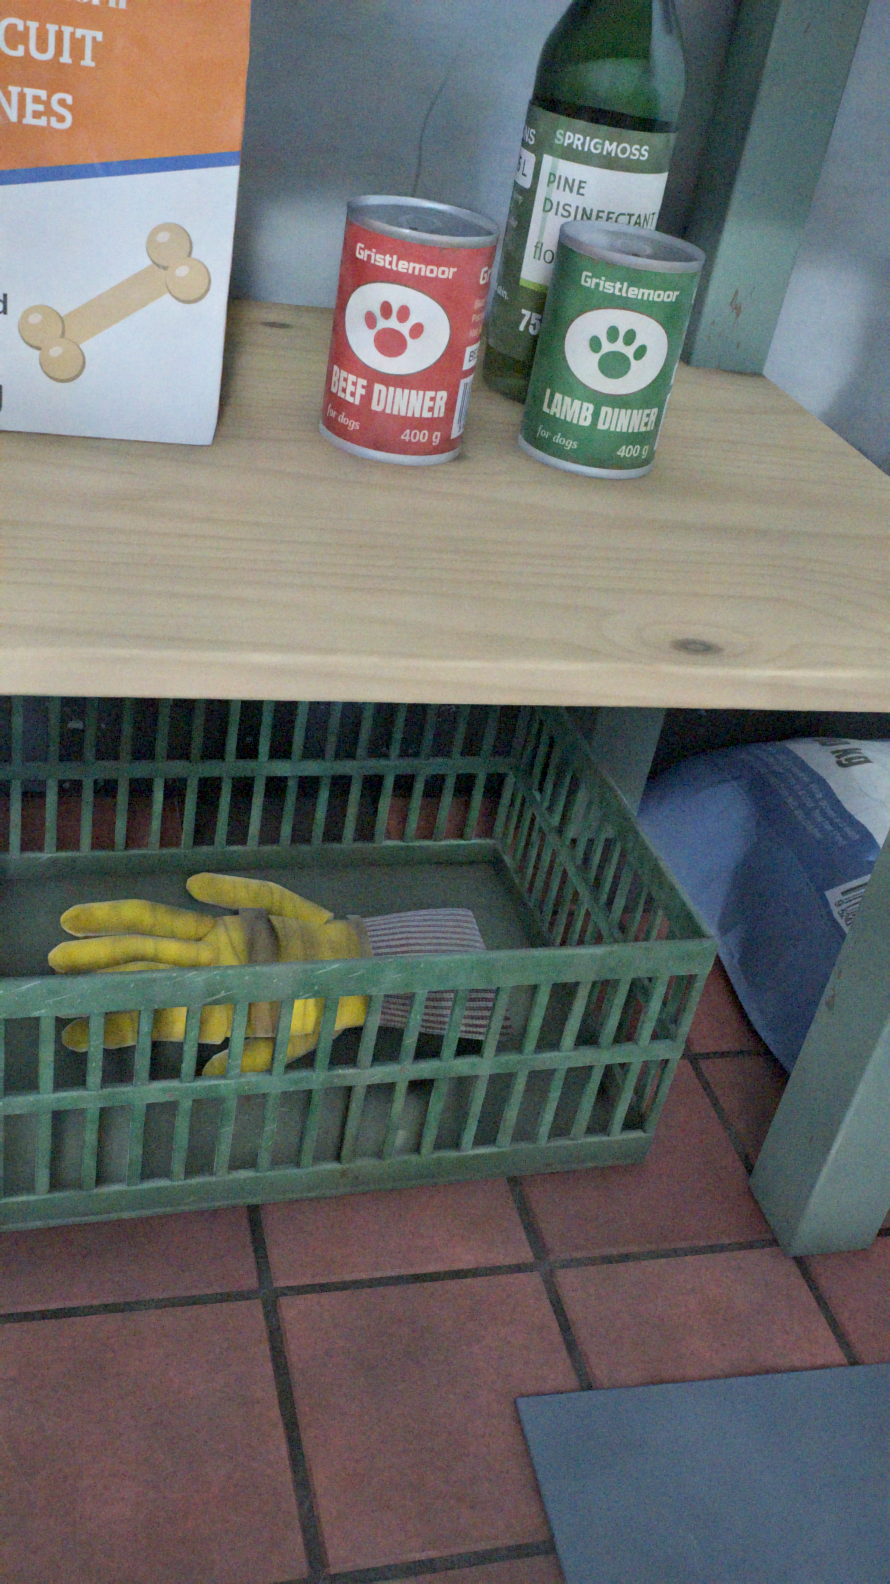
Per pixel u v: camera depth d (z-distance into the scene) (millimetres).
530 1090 913
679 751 1228
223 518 637
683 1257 829
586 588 638
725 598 654
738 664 600
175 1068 879
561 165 766
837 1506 710
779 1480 717
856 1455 736
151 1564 638
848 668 615
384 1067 777
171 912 898
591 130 753
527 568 646
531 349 815
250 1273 772
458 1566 662
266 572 599
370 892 1055
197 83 614
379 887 1062
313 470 700
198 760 990
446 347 700
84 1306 742
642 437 753
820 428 894
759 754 1164
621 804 897
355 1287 778
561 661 577
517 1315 778
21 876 1001
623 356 723
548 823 1003
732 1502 703
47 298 648
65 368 667
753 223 919
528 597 621
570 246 714
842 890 1025
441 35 877
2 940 948
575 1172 869
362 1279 783
